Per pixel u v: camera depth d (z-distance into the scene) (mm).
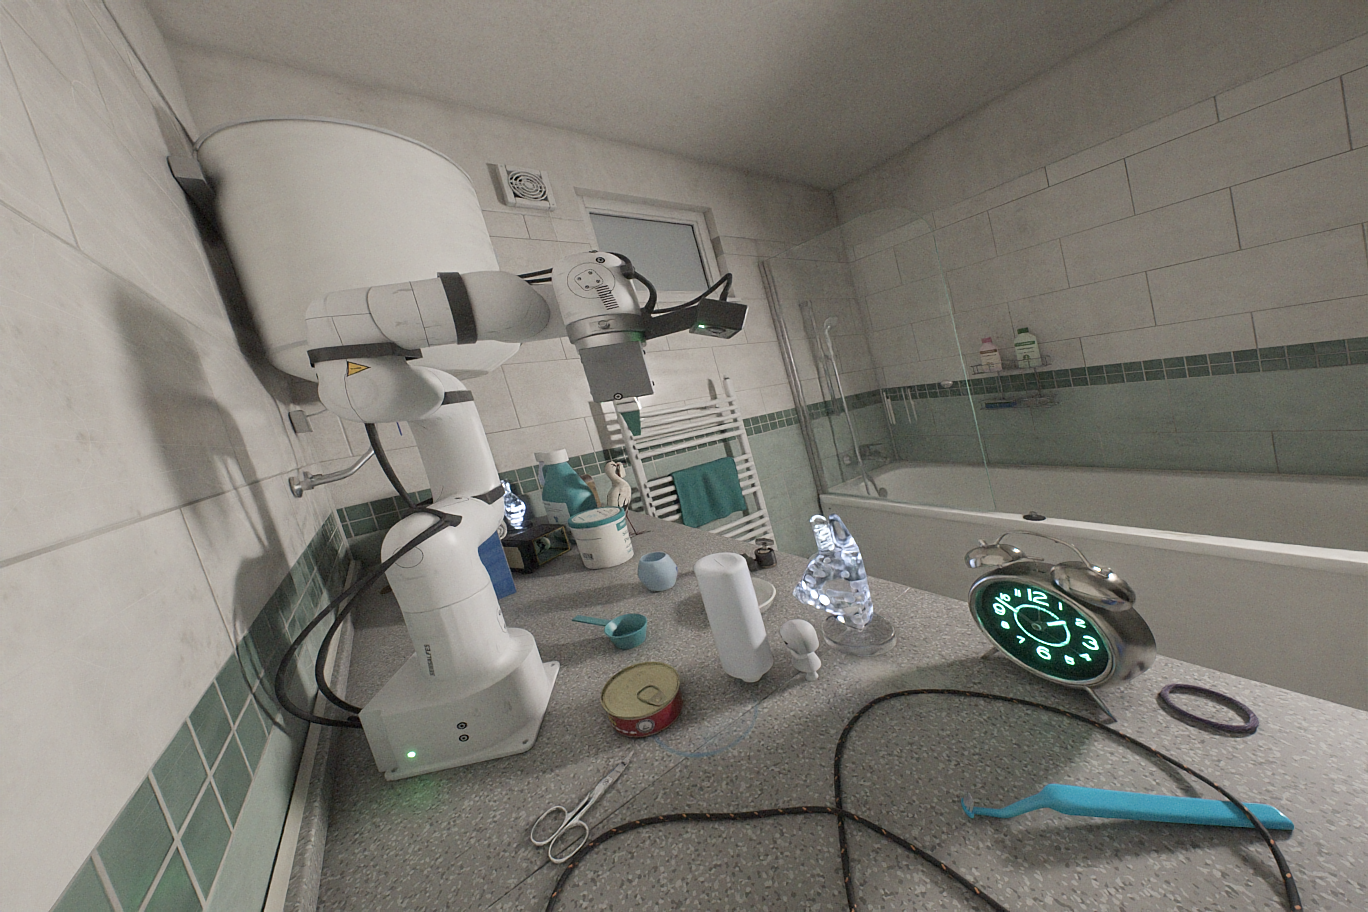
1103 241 1547
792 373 1933
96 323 297
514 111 1324
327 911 278
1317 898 212
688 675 455
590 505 960
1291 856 230
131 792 196
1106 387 1645
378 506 1072
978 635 445
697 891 257
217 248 750
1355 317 1204
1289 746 286
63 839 160
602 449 1420
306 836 309
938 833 267
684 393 1625
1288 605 980
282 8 912
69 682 184
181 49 949
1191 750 294
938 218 1930
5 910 135
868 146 1878
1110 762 294
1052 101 1553
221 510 397
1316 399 1289
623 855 284
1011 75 1537
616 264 400
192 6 880
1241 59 1235
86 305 293
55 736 170
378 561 1062
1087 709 338
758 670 413
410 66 1104
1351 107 1128
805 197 2148
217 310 614
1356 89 1117
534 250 1352
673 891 259
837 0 1110
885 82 1466
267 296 673
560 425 1348
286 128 647
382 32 1001
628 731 381
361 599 831
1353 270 1187
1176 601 1126
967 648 428
